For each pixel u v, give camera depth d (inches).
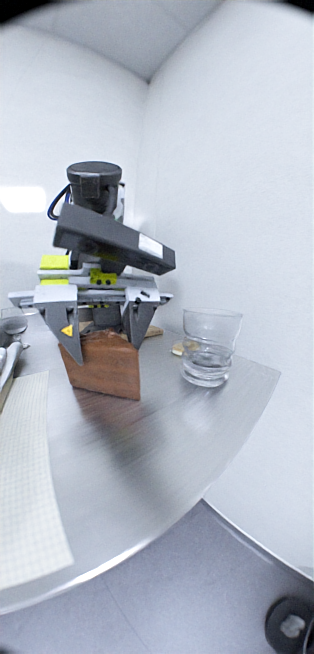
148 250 4.80
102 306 7.04
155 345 12.63
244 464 11.55
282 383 8.48
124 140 12.27
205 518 16.34
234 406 5.62
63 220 2.62
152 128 10.74
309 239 5.42
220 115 4.77
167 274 16.04
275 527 7.59
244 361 9.91
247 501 11.17
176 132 8.63
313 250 5.45
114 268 5.32
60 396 5.55
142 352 11.05
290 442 7.92
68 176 3.08
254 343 9.88
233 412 5.28
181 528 14.77
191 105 5.50
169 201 13.06
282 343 8.23
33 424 3.77
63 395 5.65
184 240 12.98
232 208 8.43
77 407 5.12
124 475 2.90
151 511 2.07
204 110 5.20
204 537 12.84
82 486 2.38
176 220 13.08
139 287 6.52
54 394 5.59
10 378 5.68
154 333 15.40
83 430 4.12
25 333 14.34
